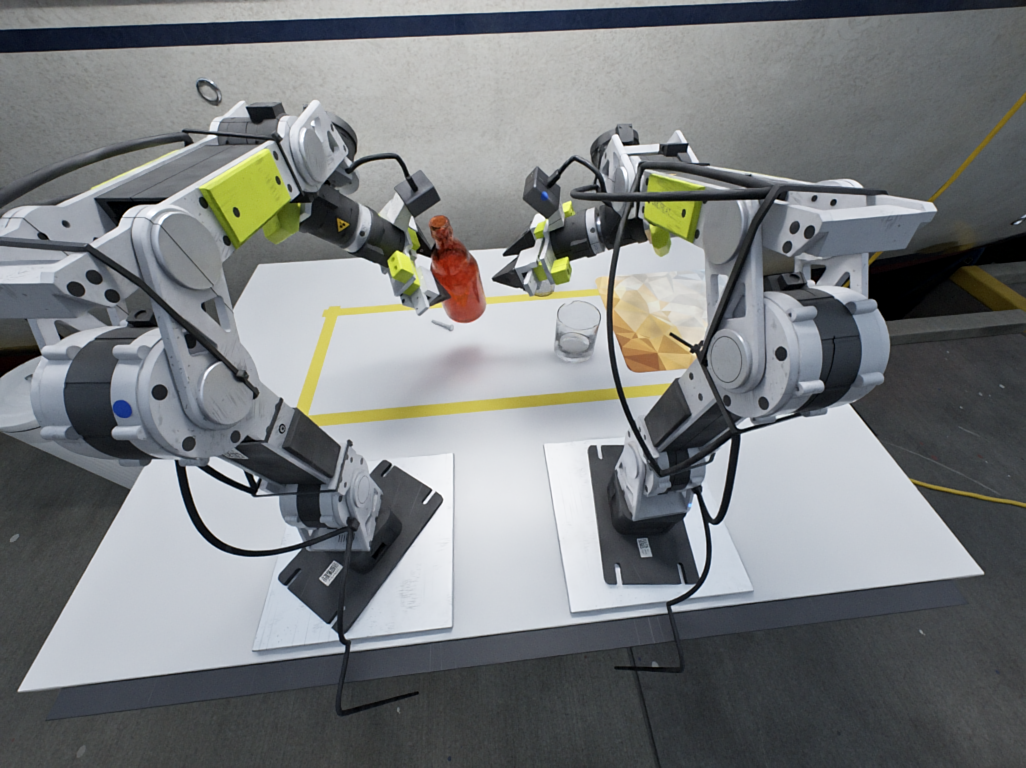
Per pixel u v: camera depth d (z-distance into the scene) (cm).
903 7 84.6
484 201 106.0
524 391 70.8
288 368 75.0
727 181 22.4
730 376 24.3
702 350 26.9
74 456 114.5
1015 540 136.1
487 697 110.3
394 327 82.1
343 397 70.3
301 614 47.7
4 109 76.2
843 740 103.9
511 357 76.3
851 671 113.2
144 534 55.0
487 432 65.3
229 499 58.2
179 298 20.0
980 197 141.0
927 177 125.8
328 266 96.6
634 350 76.9
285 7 69.8
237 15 69.8
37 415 19.3
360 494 41.9
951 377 183.5
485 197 105.0
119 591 50.4
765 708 108.2
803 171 114.4
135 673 44.9
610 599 48.4
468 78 82.0
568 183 105.1
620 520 49.9
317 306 86.8
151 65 73.7
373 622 47.1
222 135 28.6
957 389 178.9
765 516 55.8
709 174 23.6
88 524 142.9
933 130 110.9
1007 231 174.6
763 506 56.8
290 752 103.4
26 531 141.5
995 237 179.1
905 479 59.2
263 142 30.0
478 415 67.5
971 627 119.8
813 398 22.0
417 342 79.2
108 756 103.2
